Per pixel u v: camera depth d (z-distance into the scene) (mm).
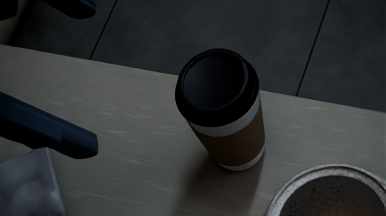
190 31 1933
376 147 877
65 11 603
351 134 888
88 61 994
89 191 918
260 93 931
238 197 882
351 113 899
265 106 923
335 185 838
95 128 952
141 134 937
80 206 913
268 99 926
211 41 1910
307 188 835
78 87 980
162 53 1922
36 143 549
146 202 900
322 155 884
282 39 1877
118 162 927
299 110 913
